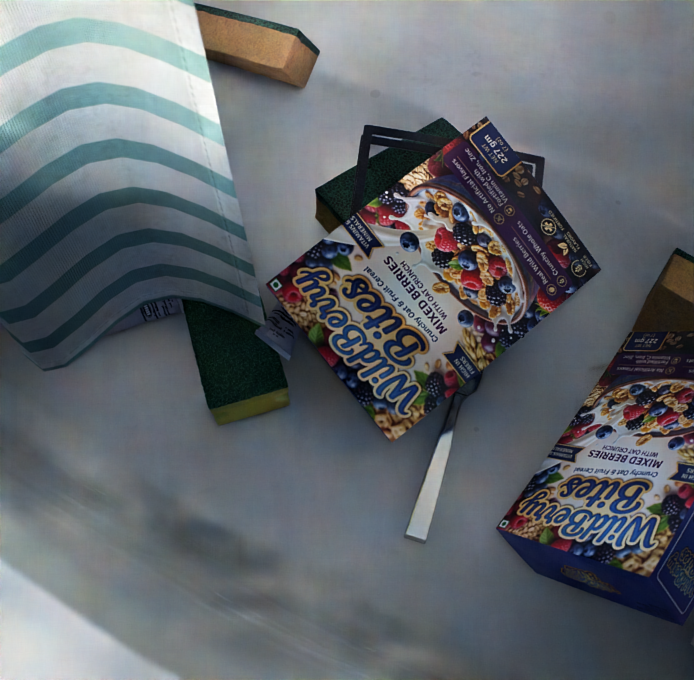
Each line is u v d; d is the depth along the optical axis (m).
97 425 0.536
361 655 0.337
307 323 0.472
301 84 0.681
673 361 0.469
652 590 0.356
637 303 0.594
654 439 0.426
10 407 0.528
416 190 0.473
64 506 0.248
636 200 0.644
